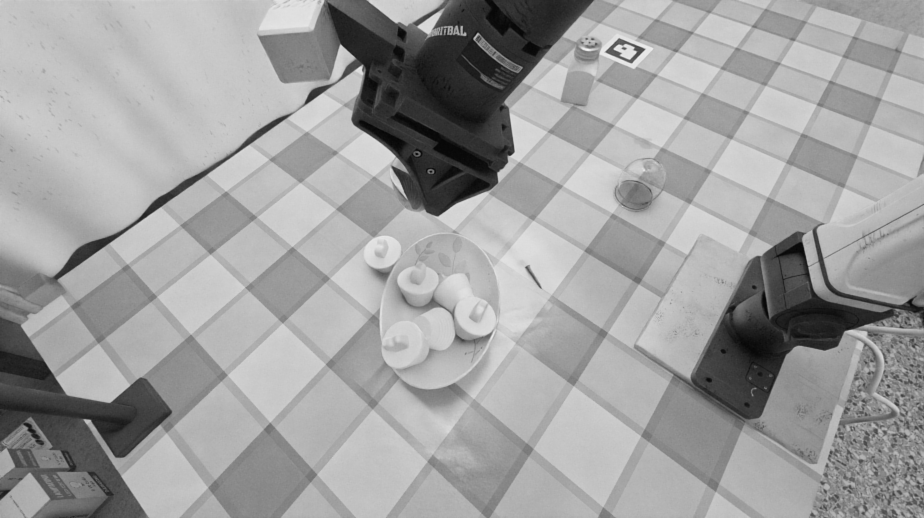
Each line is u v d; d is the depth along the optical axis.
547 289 0.491
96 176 0.499
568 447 0.402
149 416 0.419
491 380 0.438
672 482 0.384
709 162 0.585
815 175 0.567
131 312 0.493
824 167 0.574
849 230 0.289
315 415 0.425
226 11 0.517
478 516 0.375
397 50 0.218
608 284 0.492
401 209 0.560
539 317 0.473
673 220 0.536
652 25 0.762
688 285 0.476
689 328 0.450
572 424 0.413
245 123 0.627
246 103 0.610
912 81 0.659
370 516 0.378
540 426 0.413
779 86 0.664
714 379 0.411
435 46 0.201
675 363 0.431
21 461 0.590
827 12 0.765
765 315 0.385
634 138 0.615
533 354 0.451
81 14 0.413
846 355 0.429
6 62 0.390
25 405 0.318
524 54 0.190
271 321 0.481
